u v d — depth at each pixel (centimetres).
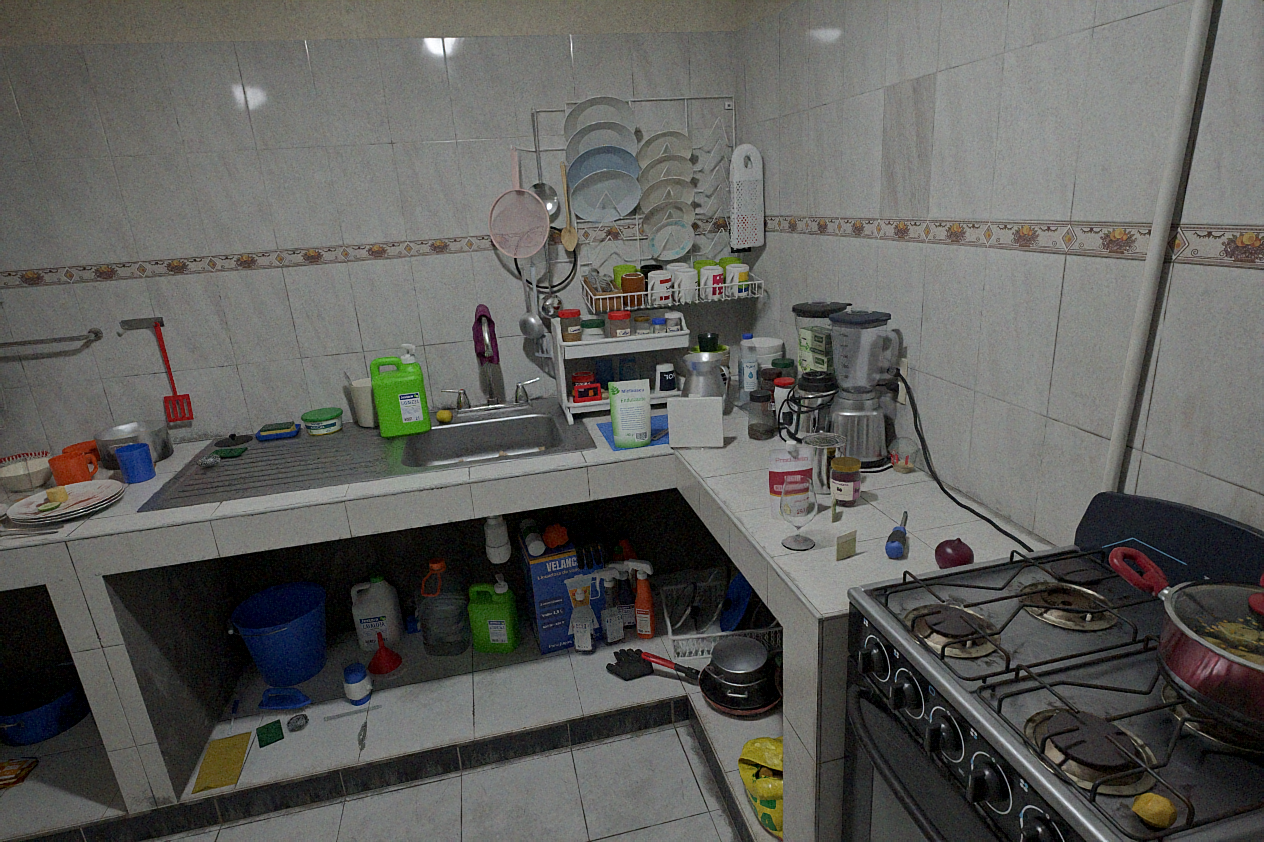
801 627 124.5
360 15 212.2
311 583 252.3
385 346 241.1
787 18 210.7
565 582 240.9
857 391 181.1
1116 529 113.3
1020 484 141.3
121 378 225.5
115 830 190.9
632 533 283.2
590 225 245.1
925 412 169.1
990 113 136.3
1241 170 93.9
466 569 271.3
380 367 242.7
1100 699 88.0
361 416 234.5
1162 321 107.5
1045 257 127.8
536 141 229.6
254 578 253.6
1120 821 71.5
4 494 198.1
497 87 226.2
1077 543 121.4
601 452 199.5
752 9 227.3
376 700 228.5
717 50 238.2
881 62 168.2
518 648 250.3
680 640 248.0
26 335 216.2
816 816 129.9
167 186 213.5
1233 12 92.4
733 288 239.8
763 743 181.4
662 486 198.7
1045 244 127.4
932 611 101.4
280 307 230.1
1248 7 90.6
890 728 106.5
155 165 211.3
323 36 211.6
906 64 159.2
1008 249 136.3
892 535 136.1
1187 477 106.8
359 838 190.0
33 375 219.7
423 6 215.3
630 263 252.0
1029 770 77.2
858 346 195.3
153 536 171.3
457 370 248.9
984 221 141.7
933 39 149.4
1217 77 95.4
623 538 273.0
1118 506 112.3
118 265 216.4
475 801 199.3
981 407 149.6
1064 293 124.7
